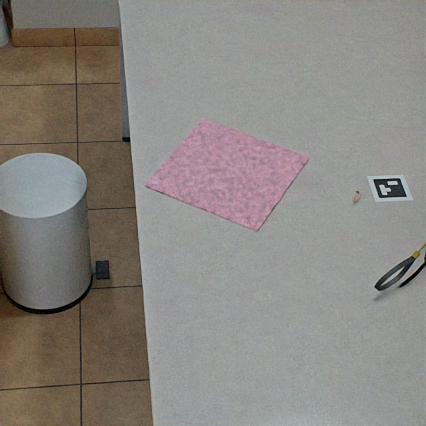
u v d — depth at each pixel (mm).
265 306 1642
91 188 3002
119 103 3331
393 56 2223
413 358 1576
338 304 1654
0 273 2721
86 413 2392
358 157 1949
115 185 3018
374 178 1903
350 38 2271
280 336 1595
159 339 1578
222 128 1991
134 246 2825
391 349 1587
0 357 2506
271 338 1591
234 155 1928
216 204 1819
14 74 3423
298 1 2382
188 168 1890
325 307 1647
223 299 1649
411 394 1523
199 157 1918
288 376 1536
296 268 1712
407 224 1810
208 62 2171
